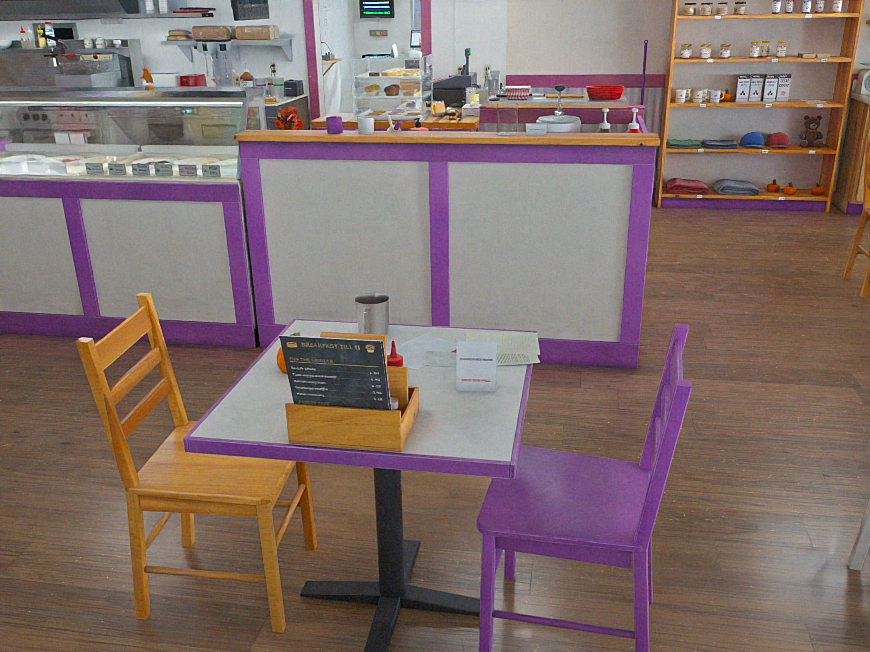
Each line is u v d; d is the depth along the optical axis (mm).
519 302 3900
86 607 2417
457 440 1816
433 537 2703
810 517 2769
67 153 4789
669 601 2397
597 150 3549
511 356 2236
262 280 4082
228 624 2340
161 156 4694
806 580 2472
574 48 6843
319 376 1722
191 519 2650
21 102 4259
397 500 2242
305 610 2388
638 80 6831
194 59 7459
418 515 2820
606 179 3609
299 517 2821
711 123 6844
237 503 2147
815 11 6252
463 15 6901
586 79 6901
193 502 2193
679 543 2650
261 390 2069
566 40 6830
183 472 2253
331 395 1749
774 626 2294
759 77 6510
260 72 7395
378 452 1773
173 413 2492
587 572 2524
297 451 1805
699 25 6581
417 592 2380
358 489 2977
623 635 2038
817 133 6596
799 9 6411
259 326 4182
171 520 2818
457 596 2381
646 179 3561
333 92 9095
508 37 6903
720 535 2686
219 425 1900
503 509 2063
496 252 3827
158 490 2175
